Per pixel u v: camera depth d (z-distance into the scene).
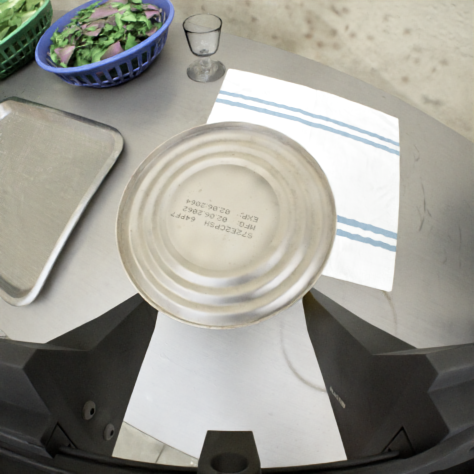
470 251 0.315
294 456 0.243
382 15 0.296
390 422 0.055
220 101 0.373
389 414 0.057
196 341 0.281
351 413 0.075
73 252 0.306
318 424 0.254
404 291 0.299
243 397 0.263
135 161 0.343
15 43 0.347
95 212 0.321
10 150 0.350
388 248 0.313
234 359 0.276
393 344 0.071
